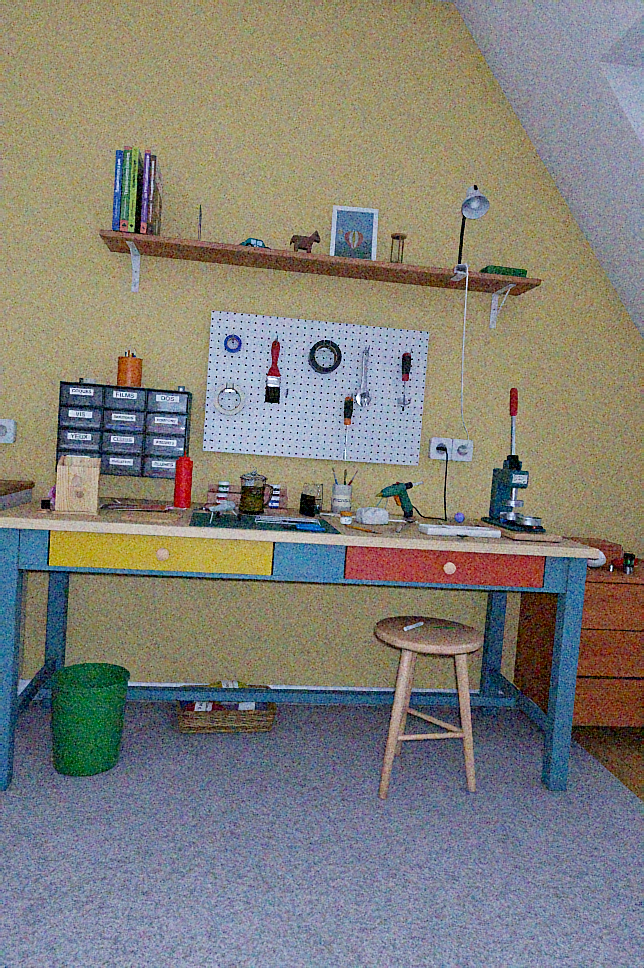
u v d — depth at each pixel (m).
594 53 2.057
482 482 2.623
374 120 2.478
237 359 2.442
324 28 2.433
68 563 1.817
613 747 2.396
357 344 2.498
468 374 2.588
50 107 2.326
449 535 2.050
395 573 1.943
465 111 2.521
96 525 1.795
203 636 2.513
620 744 2.426
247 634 2.535
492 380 2.602
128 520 1.871
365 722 2.449
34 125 2.322
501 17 2.316
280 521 2.033
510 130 2.549
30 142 2.324
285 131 2.437
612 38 1.968
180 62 2.374
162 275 2.411
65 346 2.382
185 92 2.382
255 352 2.450
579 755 2.310
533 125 2.498
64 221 2.355
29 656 2.433
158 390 2.327
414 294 2.539
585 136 2.296
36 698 2.434
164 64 2.367
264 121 2.425
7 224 2.331
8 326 2.352
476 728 2.469
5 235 2.332
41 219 2.344
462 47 2.505
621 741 2.452
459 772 2.123
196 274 2.427
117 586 2.459
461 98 2.516
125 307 2.401
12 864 1.533
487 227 2.561
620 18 1.905
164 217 2.399
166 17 2.358
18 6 2.292
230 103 2.405
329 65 2.444
